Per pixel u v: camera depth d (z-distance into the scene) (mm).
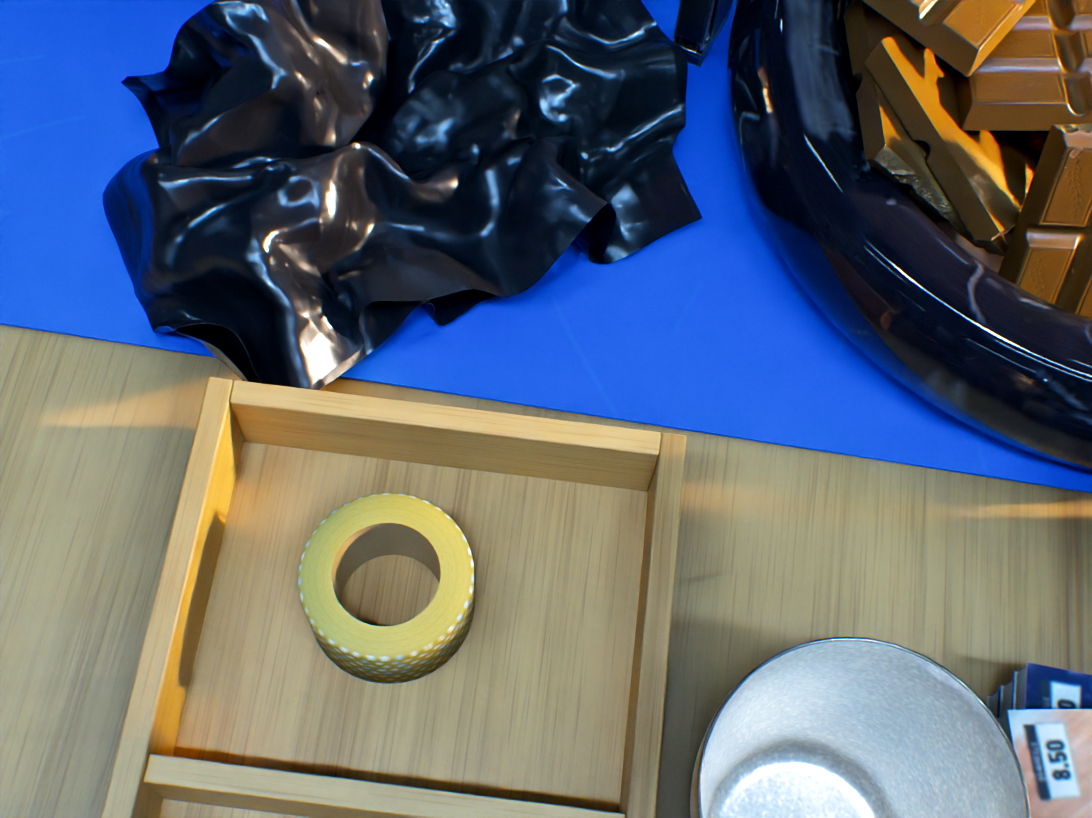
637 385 487
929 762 387
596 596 448
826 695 391
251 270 450
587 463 448
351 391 484
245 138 473
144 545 458
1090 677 415
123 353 487
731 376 490
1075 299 481
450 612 414
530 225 480
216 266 456
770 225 488
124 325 490
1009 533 472
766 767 428
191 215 462
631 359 492
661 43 527
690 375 490
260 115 469
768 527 469
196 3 549
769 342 497
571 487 464
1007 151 496
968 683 449
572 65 508
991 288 447
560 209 474
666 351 493
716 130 534
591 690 436
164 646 404
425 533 424
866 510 473
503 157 493
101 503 464
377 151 474
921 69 472
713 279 506
